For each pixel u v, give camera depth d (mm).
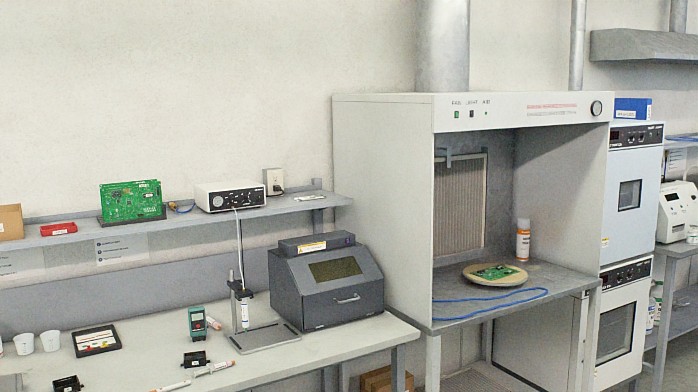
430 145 1945
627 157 2718
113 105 2076
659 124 2813
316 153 2540
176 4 2129
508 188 2944
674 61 3830
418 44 2533
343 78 2547
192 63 2197
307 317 2030
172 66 2161
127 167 2138
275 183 2356
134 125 2126
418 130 1994
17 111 1918
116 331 2085
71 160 2033
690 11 3854
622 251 2825
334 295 2074
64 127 2003
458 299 2325
